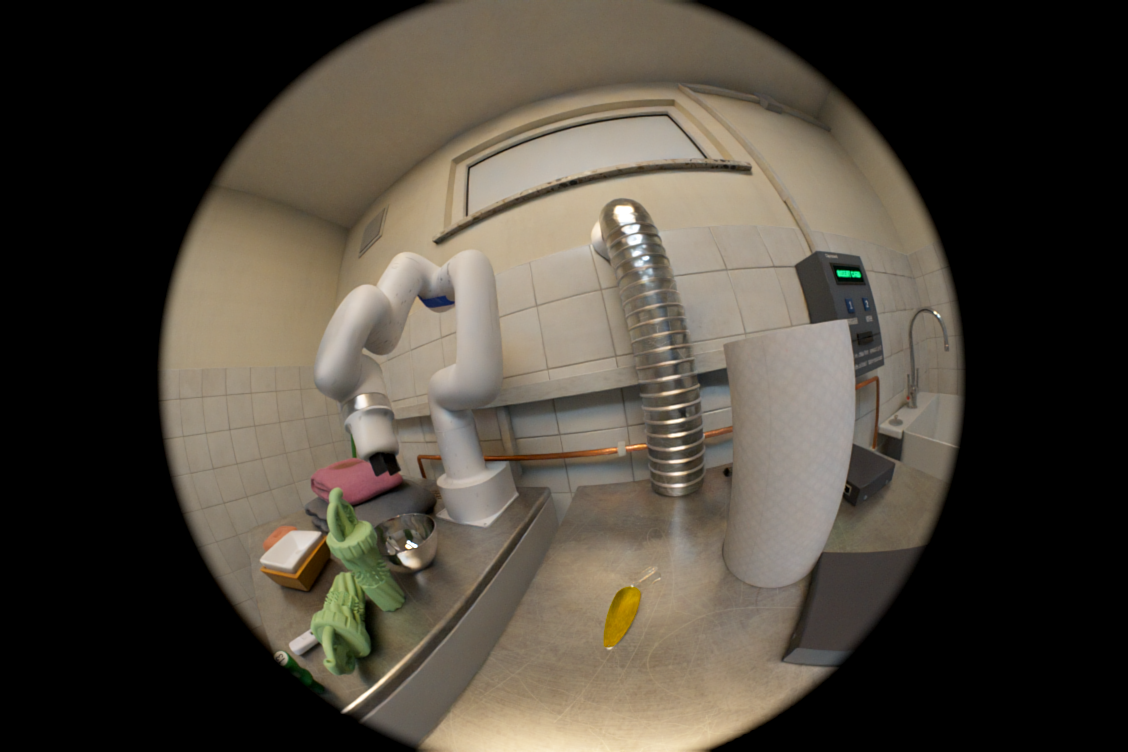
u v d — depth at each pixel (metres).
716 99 0.278
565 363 0.498
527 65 0.276
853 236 0.209
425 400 0.618
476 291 0.308
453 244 0.587
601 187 0.460
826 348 0.075
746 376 0.131
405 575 0.175
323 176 0.389
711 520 0.222
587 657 0.082
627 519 0.286
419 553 0.185
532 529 0.340
